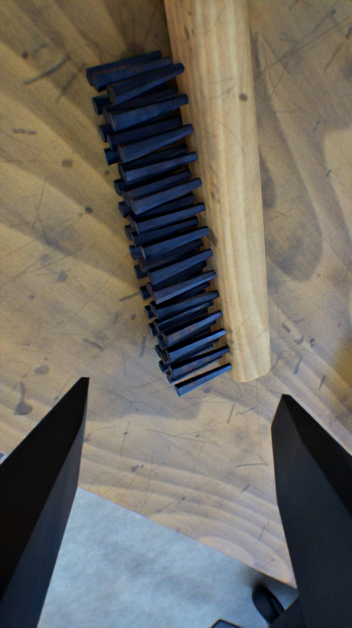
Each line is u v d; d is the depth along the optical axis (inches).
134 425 10.71
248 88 7.29
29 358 9.14
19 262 8.34
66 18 7.17
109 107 7.15
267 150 9.18
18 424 9.63
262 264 8.70
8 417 9.49
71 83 7.53
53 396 9.66
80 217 8.41
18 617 3.43
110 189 8.40
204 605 80.43
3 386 9.18
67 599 68.11
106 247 8.80
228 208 8.01
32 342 9.03
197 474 12.06
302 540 4.44
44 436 4.09
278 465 4.94
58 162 7.92
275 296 10.68
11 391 9.29
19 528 3.31
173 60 7.68
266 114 8.88
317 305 11.23
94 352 9.60
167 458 11.47
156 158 7.68
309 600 4.34
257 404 11.84
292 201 9.84
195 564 75.40
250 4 8.02
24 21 7.00
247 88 7.27
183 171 8.04
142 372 10.21
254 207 8.13
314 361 11.95
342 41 8.85
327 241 10.58
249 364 9.55
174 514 12.34
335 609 3.97
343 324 11.79
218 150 7.58
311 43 8.66
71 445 4.04
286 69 8.68
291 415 4.73
